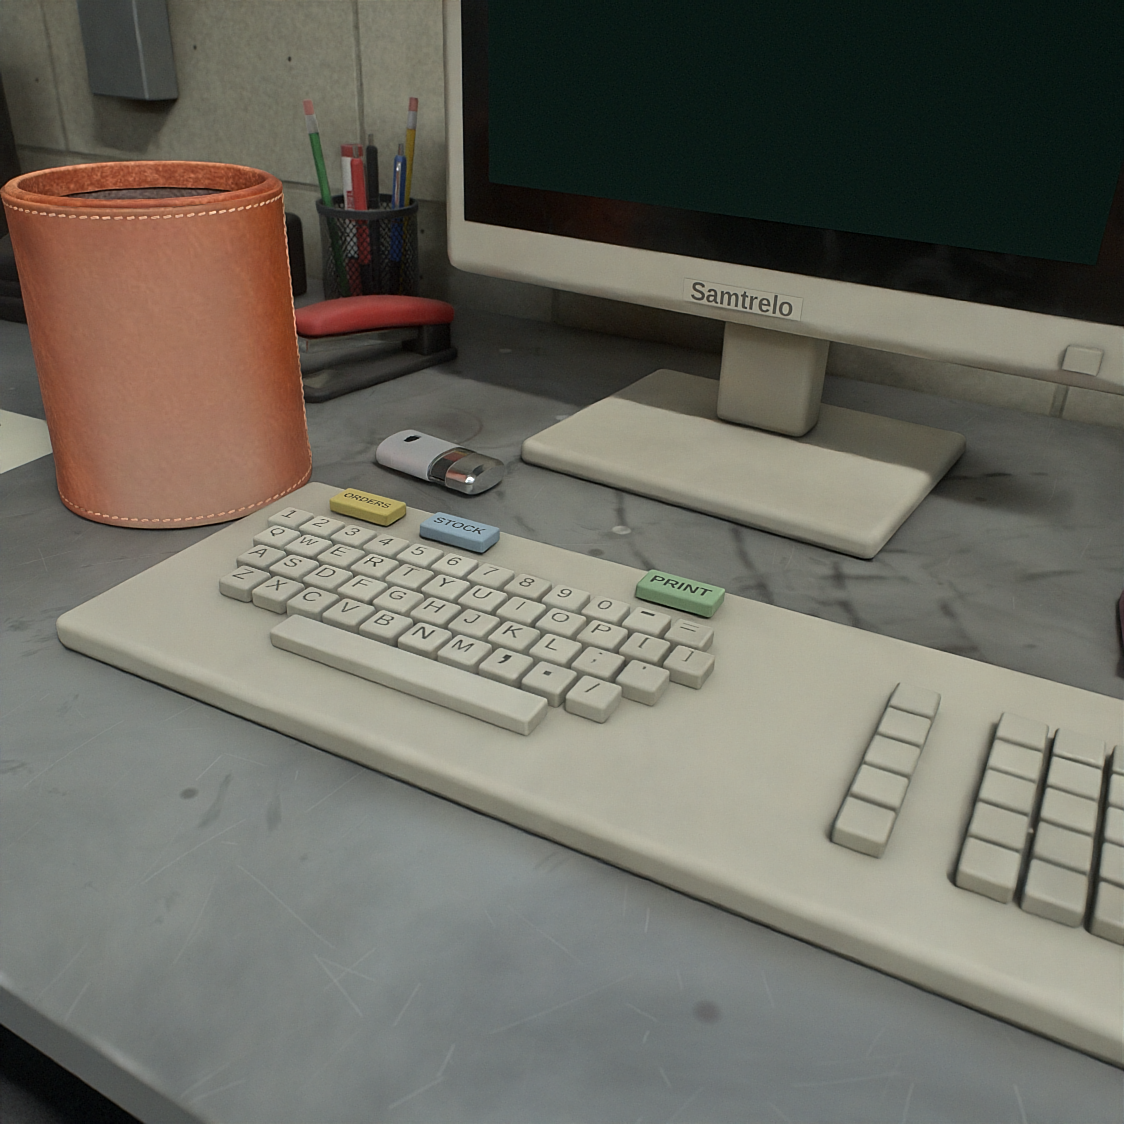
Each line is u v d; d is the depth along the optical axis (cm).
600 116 58.7
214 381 53.0
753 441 64.5
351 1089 27.8
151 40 99.3
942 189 50.5
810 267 55.5
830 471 60.7
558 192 62.0
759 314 58.2
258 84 98.3
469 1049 29.0
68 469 55.6
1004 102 47.7
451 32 61.9
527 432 69.2
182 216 49.2
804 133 53.0
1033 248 49.4
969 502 61.4
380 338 76.5
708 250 58.3
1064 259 48.8
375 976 31.0
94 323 50.5
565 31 57.9
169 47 101.2
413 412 71.9
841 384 79.4
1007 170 48.7
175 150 106.7
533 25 58.8
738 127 54.7
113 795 37.6
